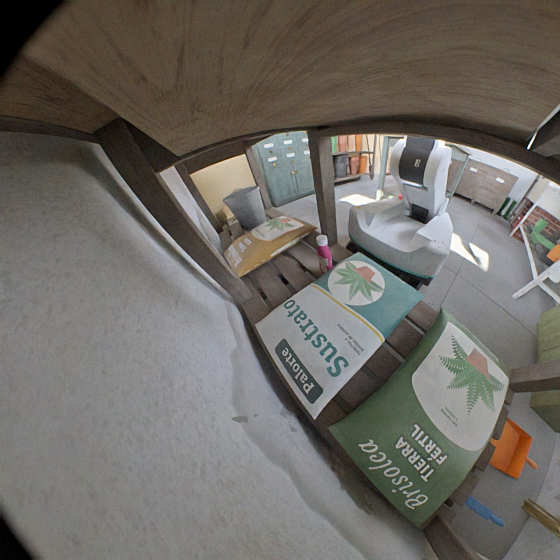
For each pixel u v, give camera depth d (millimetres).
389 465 188
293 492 117
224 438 117
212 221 873
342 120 231
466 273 864
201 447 84
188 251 282
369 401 282
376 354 408
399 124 176
